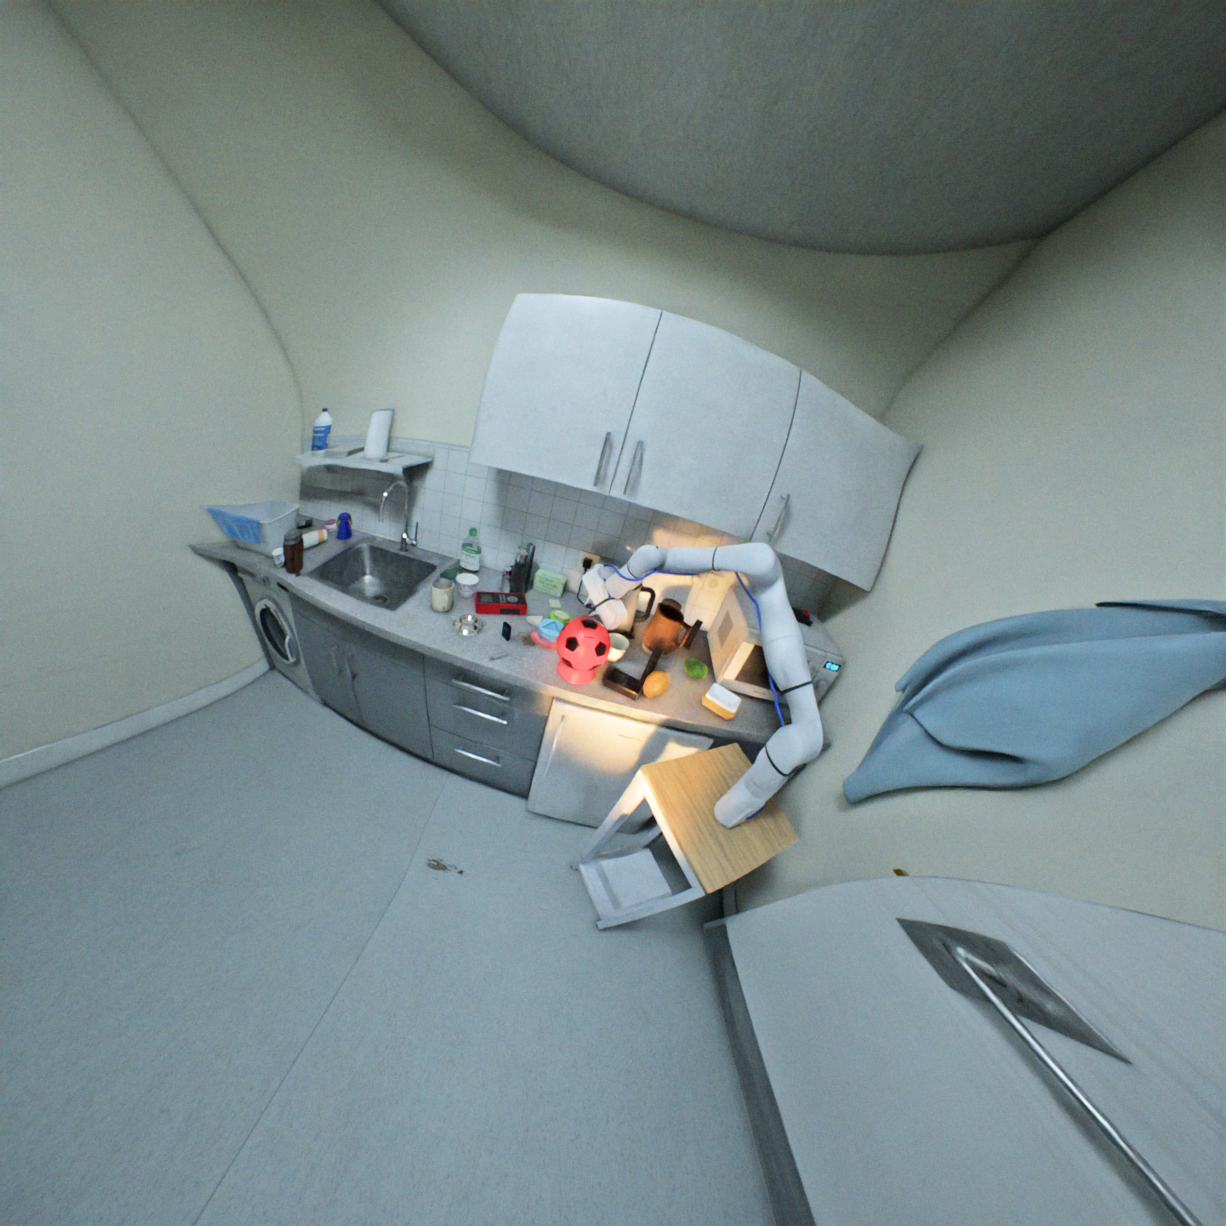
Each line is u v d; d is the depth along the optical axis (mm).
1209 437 513
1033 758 464
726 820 676
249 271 1025
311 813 980
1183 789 445
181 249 967
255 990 737
